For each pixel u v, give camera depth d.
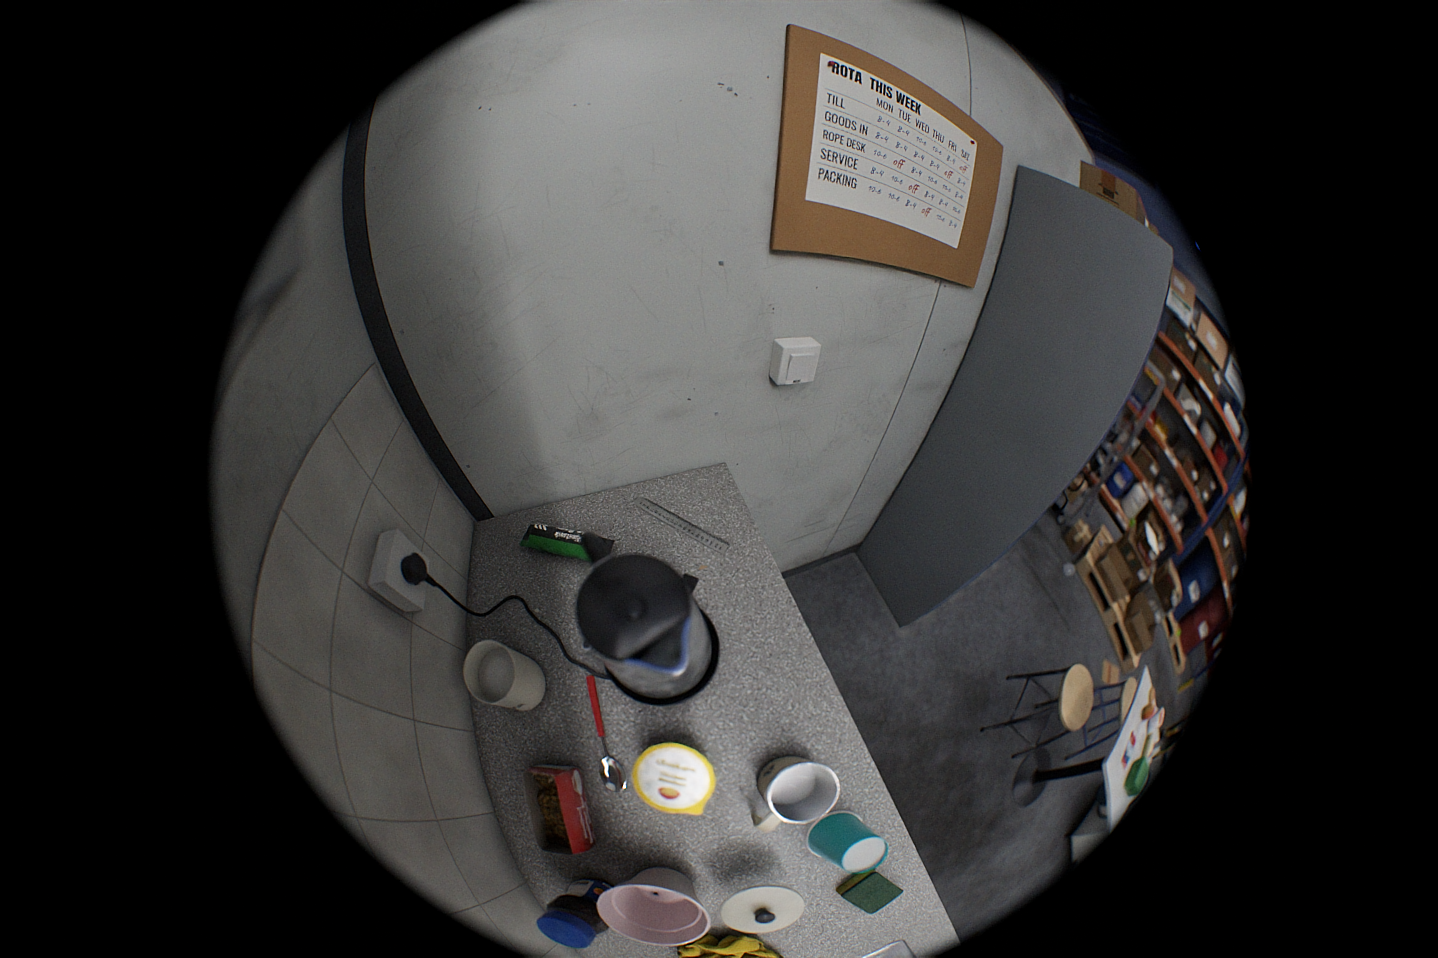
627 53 0.120
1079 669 0.627
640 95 0.190
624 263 0.381
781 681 0.427
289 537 0.089
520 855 0.158
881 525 1.364
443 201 0.189
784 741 0.362
